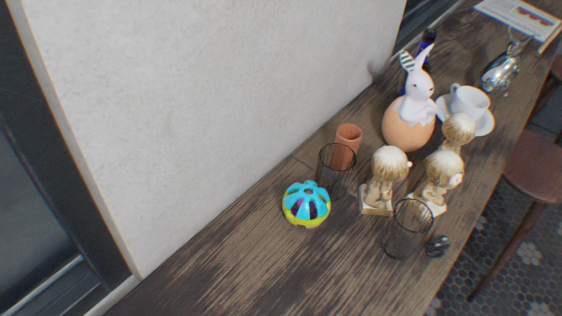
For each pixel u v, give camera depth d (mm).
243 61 533
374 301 607
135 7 355
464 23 1260
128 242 537
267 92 625
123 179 465
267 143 718
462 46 1153
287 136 770
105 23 339
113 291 650
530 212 1220
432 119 767
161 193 541
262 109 641
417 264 654
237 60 522
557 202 1143
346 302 605
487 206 1672
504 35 1229
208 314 582
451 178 635
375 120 898
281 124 723
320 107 824
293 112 736
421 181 781
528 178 1192
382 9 815
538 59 1143
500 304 1565
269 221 702
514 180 1184
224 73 515
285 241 676
